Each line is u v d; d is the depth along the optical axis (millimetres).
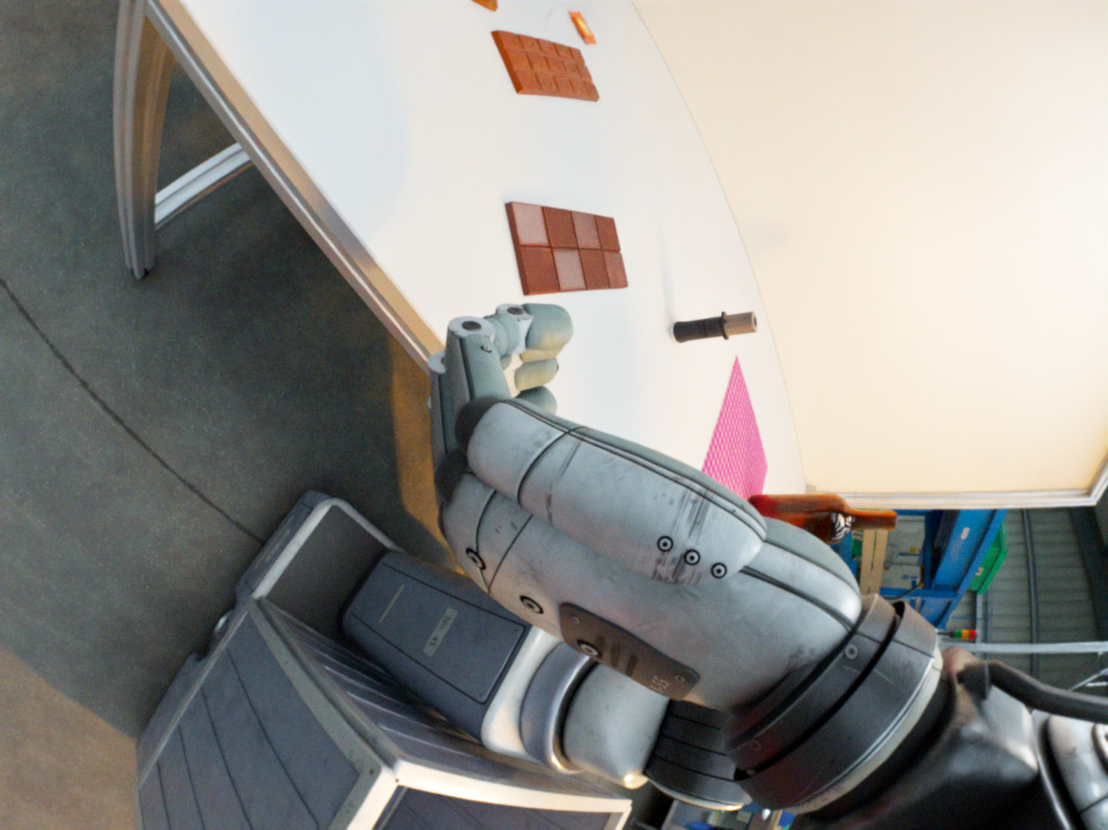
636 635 95
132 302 563
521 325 158
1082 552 4189
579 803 453
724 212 769
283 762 306
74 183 432
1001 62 328
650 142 532
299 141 190
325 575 698
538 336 164
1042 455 770
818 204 709
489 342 138
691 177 643
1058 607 4086
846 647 73
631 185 476
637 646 95
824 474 1279
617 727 406
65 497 453
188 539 637
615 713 415
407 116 245
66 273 450
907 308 760
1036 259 510
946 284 670
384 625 616
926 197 578
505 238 315
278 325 807
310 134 195
